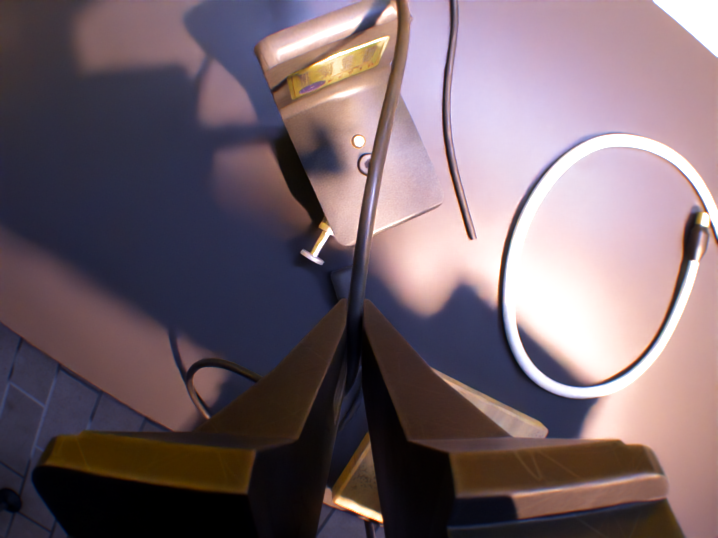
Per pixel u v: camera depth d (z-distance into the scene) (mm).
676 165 259
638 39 251
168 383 257
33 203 240
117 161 241
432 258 259
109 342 252
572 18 247
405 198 211
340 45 146
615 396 277
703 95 258
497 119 252
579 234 263
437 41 245
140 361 255
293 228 252
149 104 239
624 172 260
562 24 248
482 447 56
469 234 256
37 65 230
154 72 237
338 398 107
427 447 60
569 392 266
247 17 237
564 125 255
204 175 246
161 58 236
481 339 266
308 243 253
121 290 249
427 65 246
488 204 257
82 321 250
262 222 251
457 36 245
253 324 256
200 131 243
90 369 253
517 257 255
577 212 261
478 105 251
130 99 238
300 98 196
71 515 51
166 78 238
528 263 262
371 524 319
